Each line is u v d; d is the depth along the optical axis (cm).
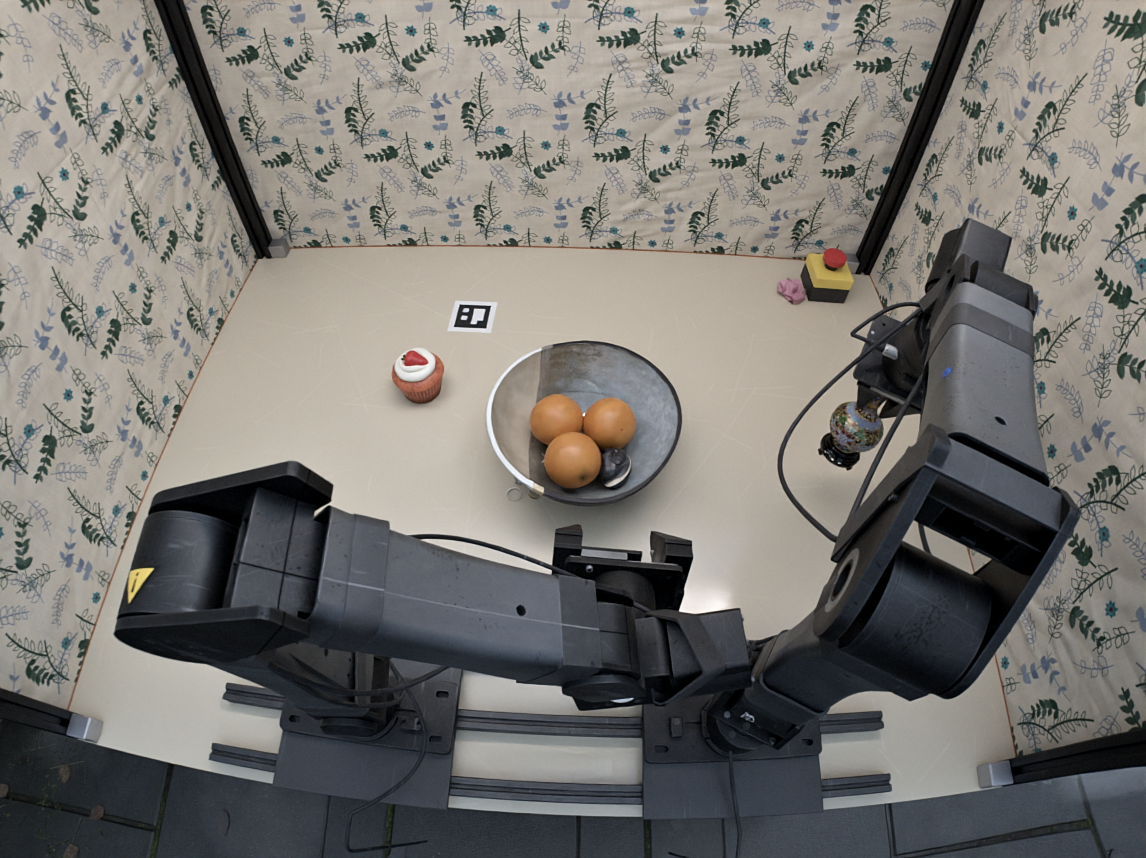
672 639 42.6
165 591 25.9
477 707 63.3
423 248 108.2
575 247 107.6
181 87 77.4
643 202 99.0
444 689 61.0
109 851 116.4
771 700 44.7
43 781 124.3
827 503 77.6
